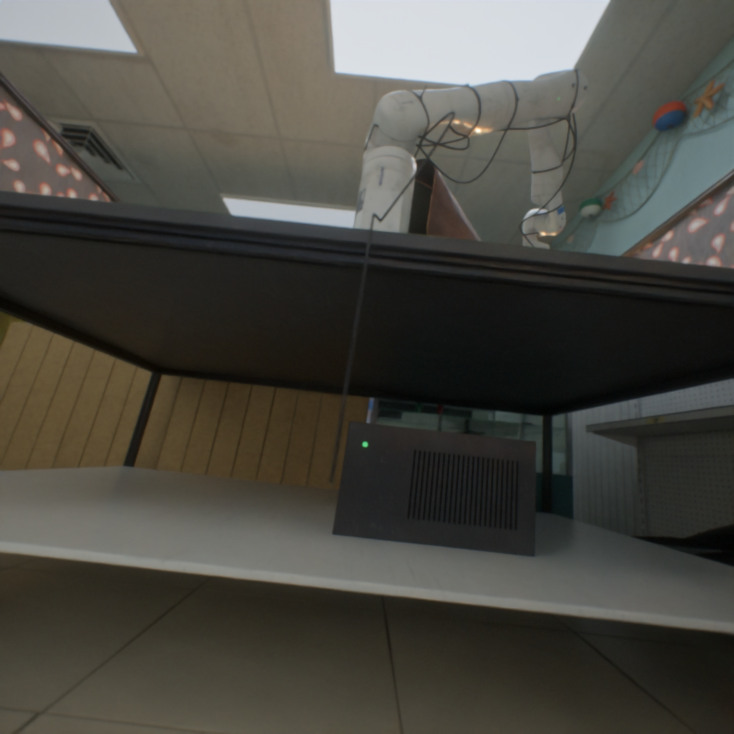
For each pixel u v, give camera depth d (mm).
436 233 834
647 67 1808
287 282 718
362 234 560
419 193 892
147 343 1331
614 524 1973
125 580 925
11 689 510
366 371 1389
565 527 1215
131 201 3321
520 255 556
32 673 546
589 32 1669
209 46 1940
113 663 591
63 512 667
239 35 1872
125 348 1452
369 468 761
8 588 810
